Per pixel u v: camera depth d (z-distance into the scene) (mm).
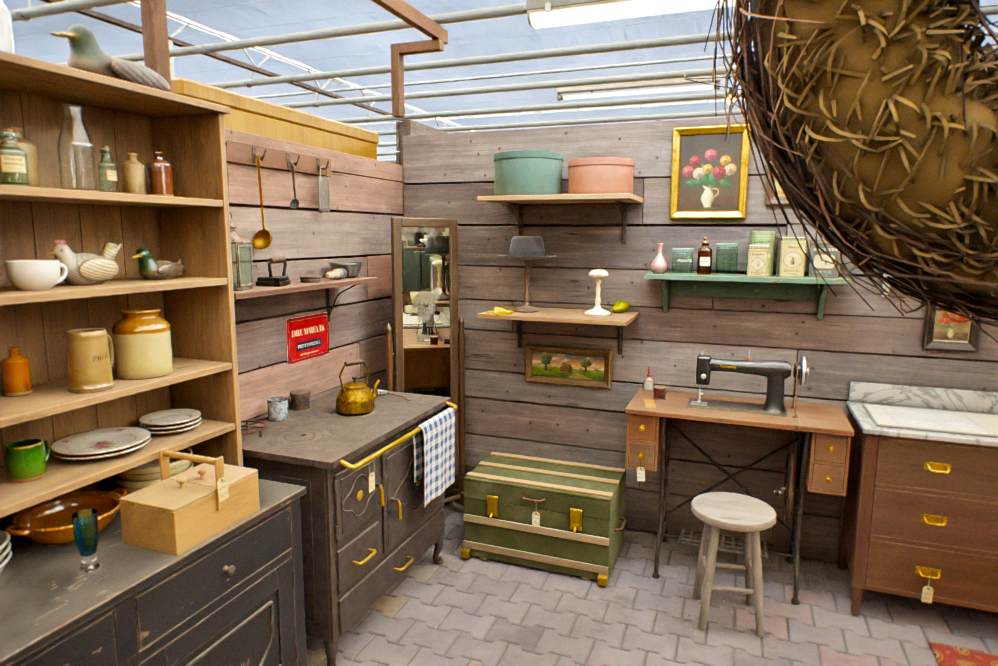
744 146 2926
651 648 2424
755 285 2993
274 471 2215
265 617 1967
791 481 2711
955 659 2358
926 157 337
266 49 4903
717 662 2345
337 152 3010
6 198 1570
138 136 2003
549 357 3409
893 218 356
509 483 2978
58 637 1332
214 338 2069
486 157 3399
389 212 3475
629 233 3184
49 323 1778
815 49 340
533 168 2968
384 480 2459
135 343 1790
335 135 3201
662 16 4106
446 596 2765
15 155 1558
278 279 2432
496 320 3502
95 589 1473
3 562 1500
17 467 1565
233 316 2045
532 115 7548
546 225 3409
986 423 2542
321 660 2350
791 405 2915
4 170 1558
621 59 5125
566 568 2924
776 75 362
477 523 3058
